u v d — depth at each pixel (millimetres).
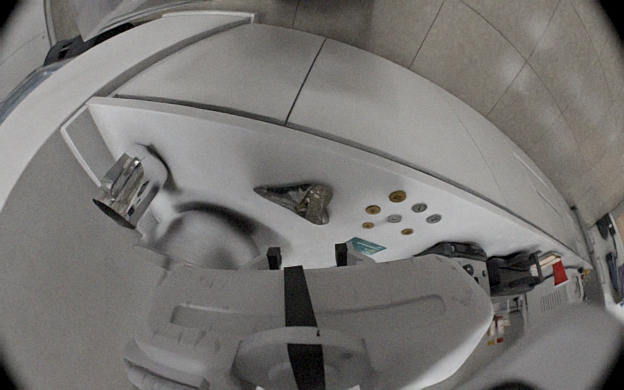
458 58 666
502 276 323
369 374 67
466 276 85
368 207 281
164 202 386
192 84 270
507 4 324
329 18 673
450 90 815
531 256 305
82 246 222
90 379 145
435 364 55
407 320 76
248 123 209
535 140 810
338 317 85
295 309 77
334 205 293
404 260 118
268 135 207
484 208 242
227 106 251
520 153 733
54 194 149
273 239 432
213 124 202
